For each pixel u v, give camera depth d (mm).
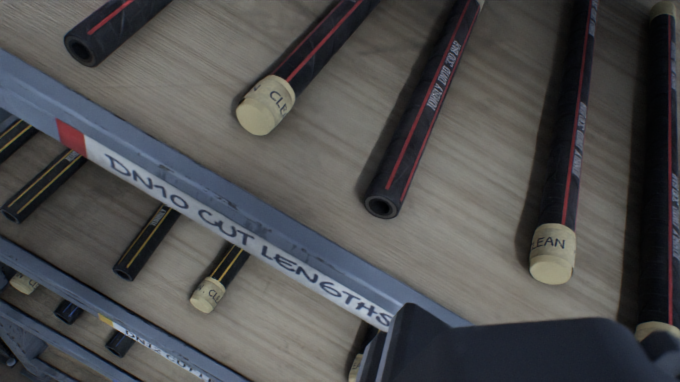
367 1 316
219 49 279
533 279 262
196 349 462
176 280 488
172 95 252
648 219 300
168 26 276
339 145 269
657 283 266
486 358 63
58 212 487
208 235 523
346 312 526
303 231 225
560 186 281
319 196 248
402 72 318
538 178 305
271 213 225
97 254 478
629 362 58
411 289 227
